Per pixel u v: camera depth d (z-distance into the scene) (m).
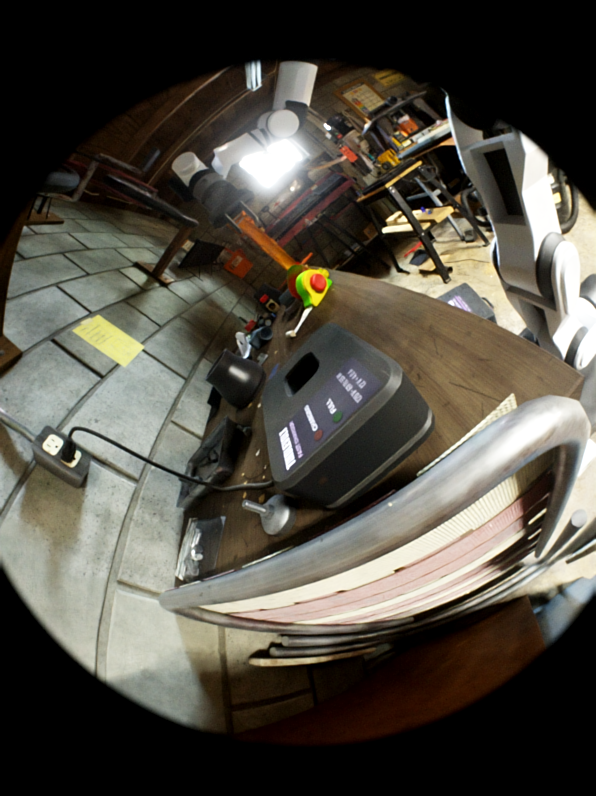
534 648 0.101
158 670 0.143
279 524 0.177
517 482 0.104
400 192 1.387
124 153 0.747
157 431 0.481
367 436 0.118
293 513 0.184
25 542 0.128
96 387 0.404
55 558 0.156
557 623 0.140
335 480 0.132
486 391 0.120
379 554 0.075
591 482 0.336
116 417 0.407
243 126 1.561
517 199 0.204
